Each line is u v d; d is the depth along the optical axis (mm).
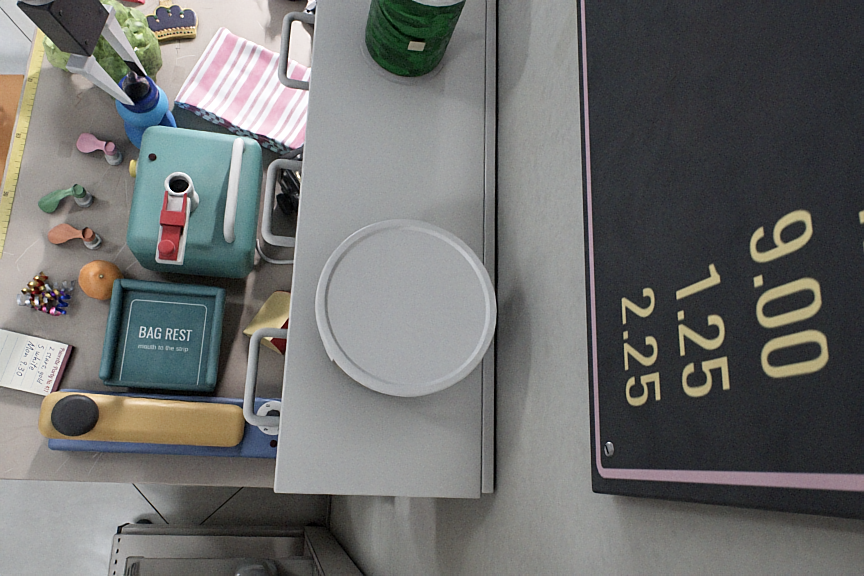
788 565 199
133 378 894
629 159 290
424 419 463
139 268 978
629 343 276
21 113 996
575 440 348
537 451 398
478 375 479
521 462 422
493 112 537
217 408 853
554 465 372
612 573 300
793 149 193
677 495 234
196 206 888
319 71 512
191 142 910
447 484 455
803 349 183
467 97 535
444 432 463
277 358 989
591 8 344
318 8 525
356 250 394
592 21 341
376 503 989
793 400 185
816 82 187
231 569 1218
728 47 228
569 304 371
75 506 1678
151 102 909
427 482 452
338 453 444
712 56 236
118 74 940
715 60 235
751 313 205
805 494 178
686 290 240
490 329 398
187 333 924
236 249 889
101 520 1683
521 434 426
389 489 446
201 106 1035
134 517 1701
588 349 313
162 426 813
